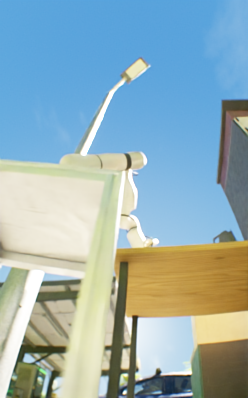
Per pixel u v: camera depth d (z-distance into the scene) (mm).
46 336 6201
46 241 736
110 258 372
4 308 821
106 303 310
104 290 326
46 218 676
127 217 1168
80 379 234
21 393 4719
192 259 827
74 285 4579
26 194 629
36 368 5610
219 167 1853
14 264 767
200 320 1372
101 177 555
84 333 277
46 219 678
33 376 5403
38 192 622
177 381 3841
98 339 269
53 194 622
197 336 1293
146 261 850
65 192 615
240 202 1477
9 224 706
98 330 279
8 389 4280
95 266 358
